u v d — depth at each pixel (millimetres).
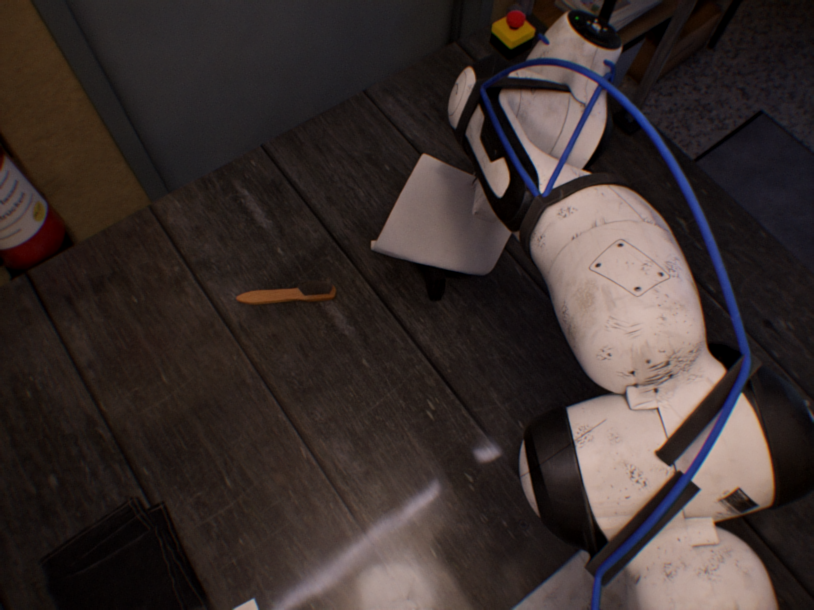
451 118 691
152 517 983
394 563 972
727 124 2290
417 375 1098
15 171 1143
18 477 1011
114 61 1368
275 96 1766
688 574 420
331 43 1744
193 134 1682
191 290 1155
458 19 1961
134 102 1484
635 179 1278
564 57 689
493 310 1151
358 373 1097
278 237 1205
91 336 1114
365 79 1956
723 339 1138
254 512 998
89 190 1461
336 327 1131
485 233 1052
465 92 662
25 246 1232
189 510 997
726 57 2429
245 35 1538
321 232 1211
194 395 1074
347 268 1180
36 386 1074
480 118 631
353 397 1079
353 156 1286
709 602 407
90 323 1124
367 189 1254
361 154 1289
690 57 2423
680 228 1233
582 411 482
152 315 1133
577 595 943
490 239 1064
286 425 1057
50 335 1113
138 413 1059
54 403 1062
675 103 2324
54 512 990
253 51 1593
